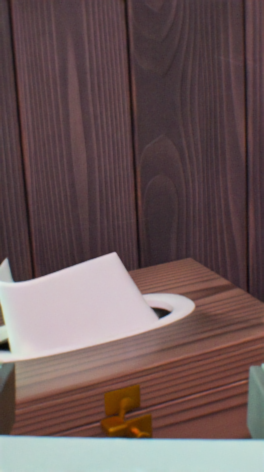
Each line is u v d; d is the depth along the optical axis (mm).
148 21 671
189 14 681
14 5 633
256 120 729
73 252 707
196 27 686
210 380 518
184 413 517
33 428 478
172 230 732
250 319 542
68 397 481
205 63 698
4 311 513
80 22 653
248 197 750
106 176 697
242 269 767
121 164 699
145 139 700
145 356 506
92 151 687
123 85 680
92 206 701
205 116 712
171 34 681
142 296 554
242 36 702
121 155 697
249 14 698
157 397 506
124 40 669
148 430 509
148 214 720
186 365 508
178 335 528
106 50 667
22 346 516
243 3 698
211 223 743
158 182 715
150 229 725
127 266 728
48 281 509
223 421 531
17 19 636
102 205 704
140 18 668
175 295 576
